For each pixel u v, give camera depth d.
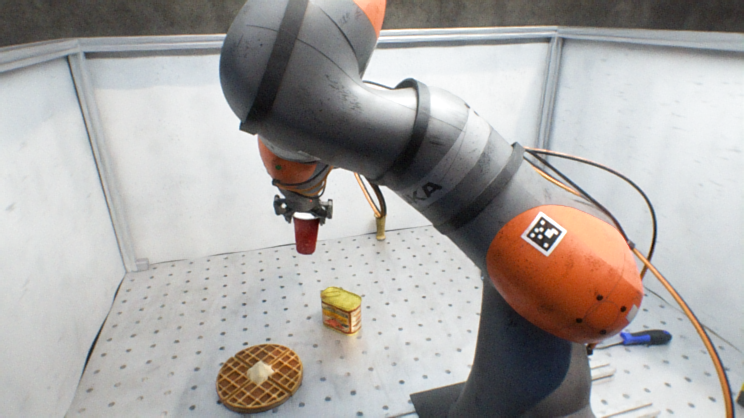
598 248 0.478
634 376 0.917
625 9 1.621
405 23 1.411
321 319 1.099
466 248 0.520
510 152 0.500
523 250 0.481
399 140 0.452
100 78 1.128
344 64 0.432
